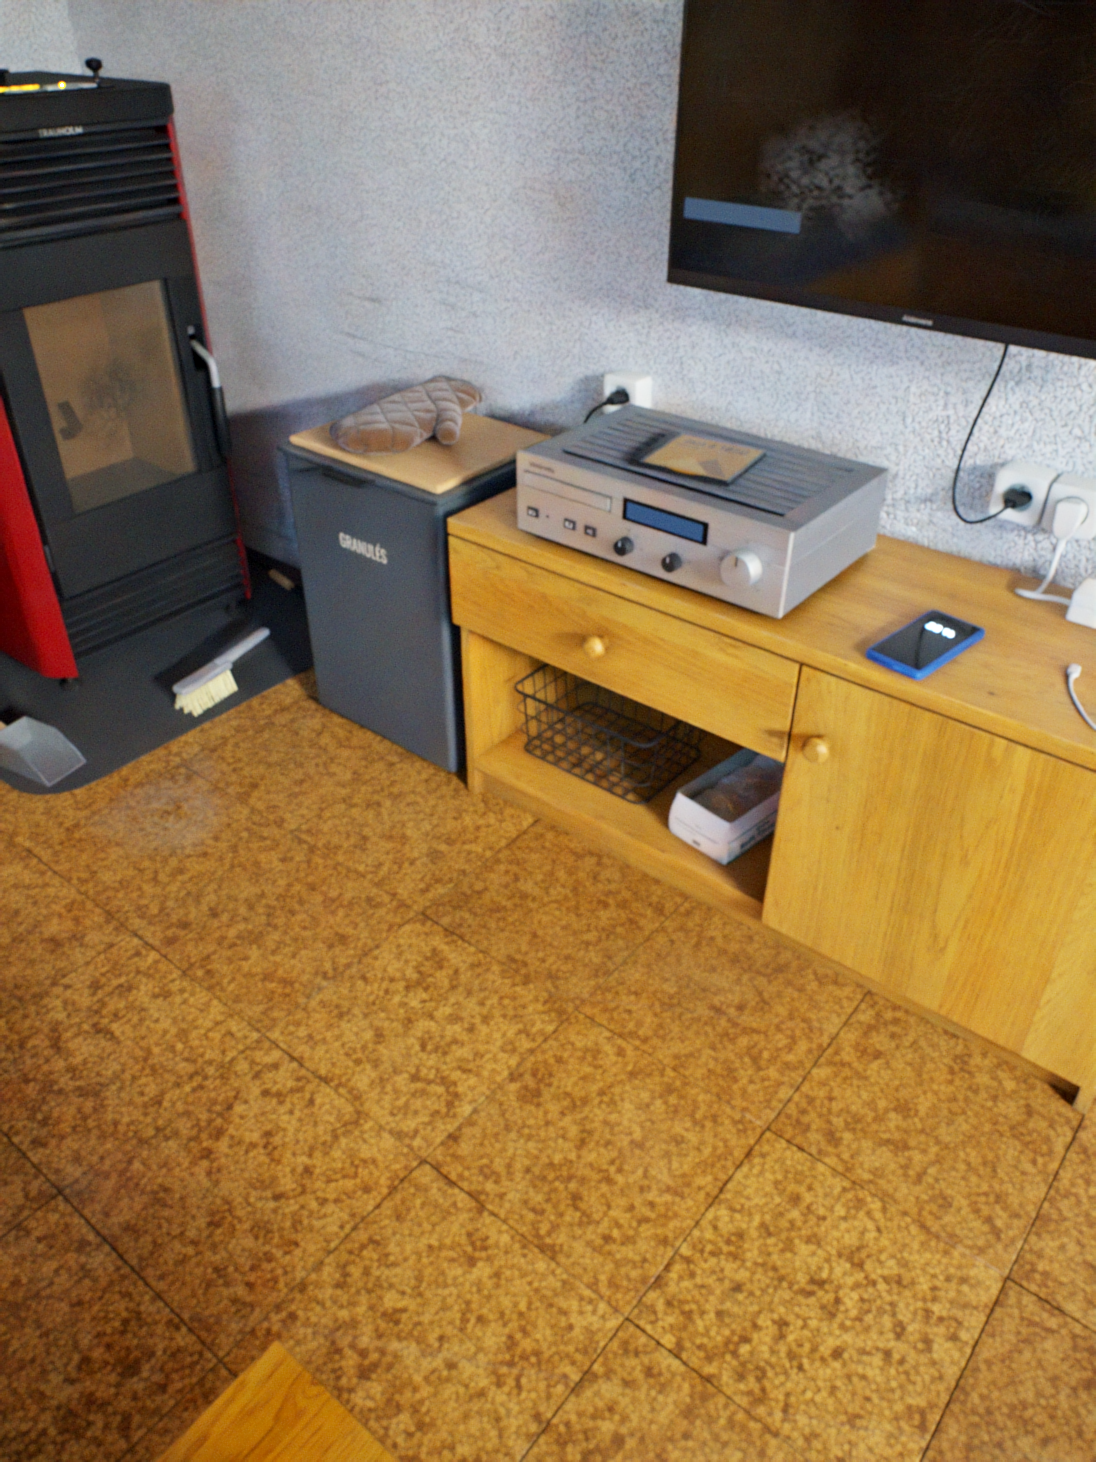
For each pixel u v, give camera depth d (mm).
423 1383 1122
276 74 1986
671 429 1582
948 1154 1341
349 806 1894
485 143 1769
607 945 1627
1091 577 1466
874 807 1360
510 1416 1097
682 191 1444
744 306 1609
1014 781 1222
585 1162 1331
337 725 2096
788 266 1398
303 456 1803
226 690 2171
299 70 1948
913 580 1464
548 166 1714
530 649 1634
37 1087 1417
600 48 1575
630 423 1602
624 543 1433
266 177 2118
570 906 1694
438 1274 1216
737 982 1568
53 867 1762
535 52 1642
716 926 1659
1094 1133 1366
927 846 1335
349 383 2228
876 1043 1480
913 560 1513
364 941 1631
